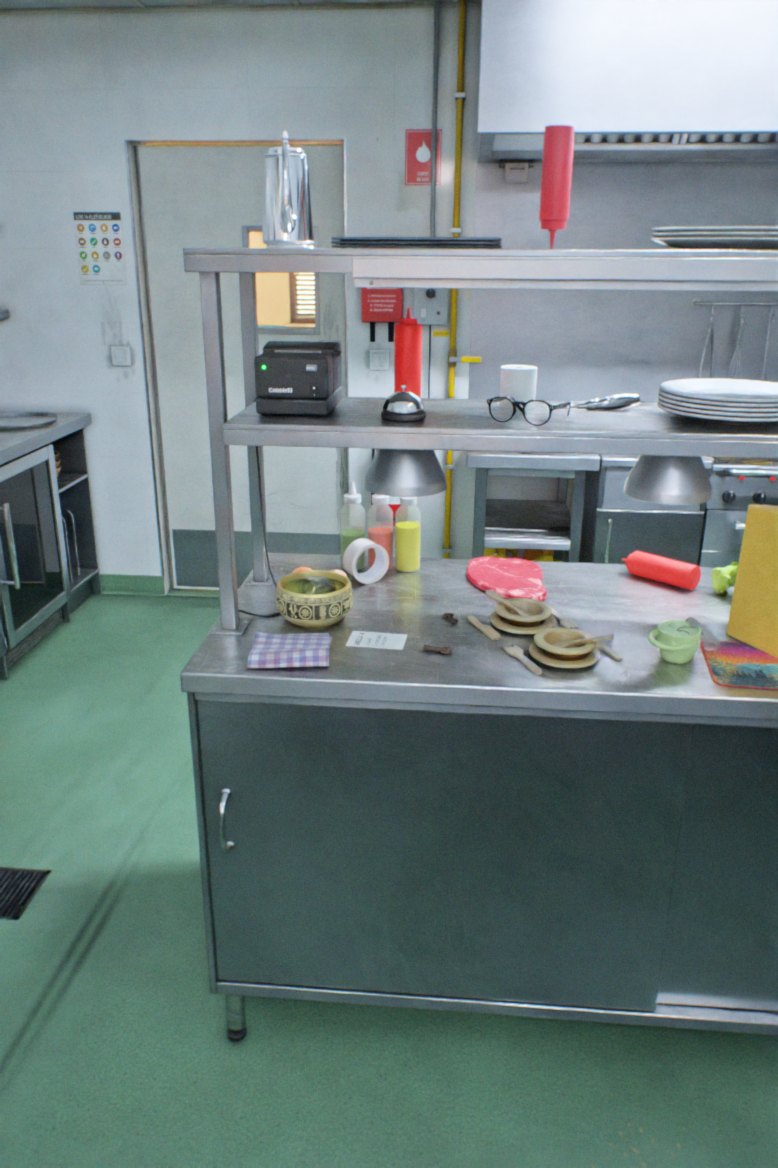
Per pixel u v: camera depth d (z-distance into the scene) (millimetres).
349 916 1796
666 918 1730
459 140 3623
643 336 3868
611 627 1830
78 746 3117
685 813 1675
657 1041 1964
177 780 2920
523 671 1636
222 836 1702
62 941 2238
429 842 1719
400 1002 1852
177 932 2269
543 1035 1977
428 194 3755
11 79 3747
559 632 1723
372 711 1634
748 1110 1807
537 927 1764
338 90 3652
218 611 4290
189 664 1656
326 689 1607
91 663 3743
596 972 1789
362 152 3722
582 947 1771
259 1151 1719
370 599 1970
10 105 3782
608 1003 1812
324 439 1630
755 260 1447
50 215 3919
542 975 1803
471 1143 1737
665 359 3892
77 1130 1758
